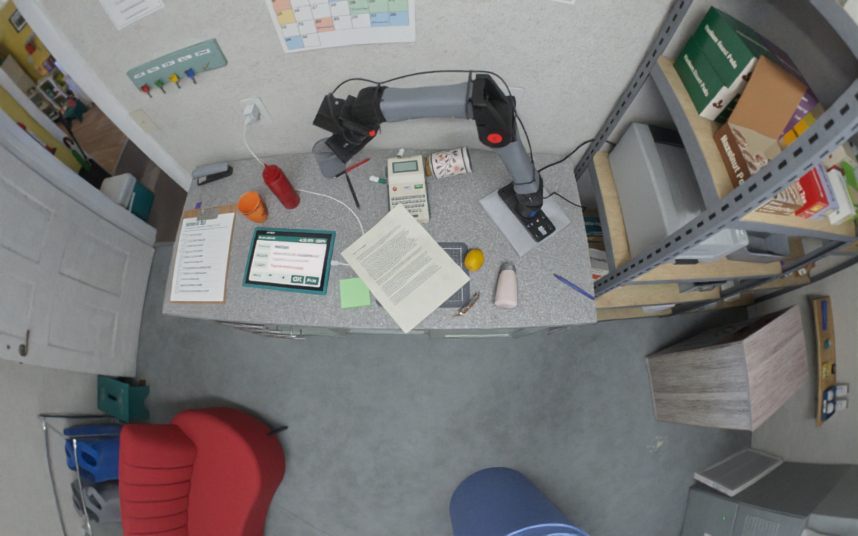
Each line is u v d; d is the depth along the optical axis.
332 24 0.581
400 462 1.508
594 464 1.466
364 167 0.993
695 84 0.487
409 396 1.620
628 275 0.767
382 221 0.913
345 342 1.708
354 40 0.628
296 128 0.925
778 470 0.924
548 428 1.549
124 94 0.641
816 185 0.362
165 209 1.982
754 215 0.427
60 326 1.012
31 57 1.523
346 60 0.695
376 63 0.710
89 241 1.258
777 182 0.293
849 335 0.711
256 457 1.135
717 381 1.043
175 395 1.582
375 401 1.612
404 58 0.698
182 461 0.989
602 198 0.908
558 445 1.516
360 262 0.895
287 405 1.596
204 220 0.942
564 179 0.979
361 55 0.684
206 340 1.698
